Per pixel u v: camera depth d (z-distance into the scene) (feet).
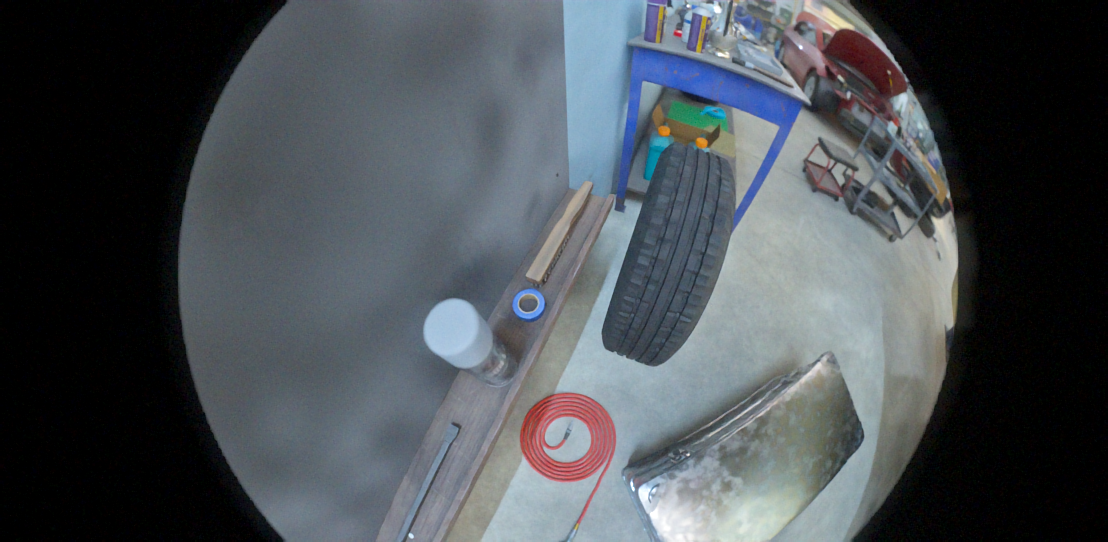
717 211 1.754
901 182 3.698
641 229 1.892
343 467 0.670
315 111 0.369
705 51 2.373
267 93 0.231
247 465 0.238
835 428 1.737
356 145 0.515
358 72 0.417
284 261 0.420
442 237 0.979
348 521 0.655
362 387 0.757
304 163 0.399
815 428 1.798
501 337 1.532
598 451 2.847
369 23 0.358
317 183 0.452
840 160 4.179
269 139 0.290
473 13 0.612
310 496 0.477
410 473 1.111
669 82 2.620
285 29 0.169
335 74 0.366
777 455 1.746
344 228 0.571
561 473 2.719
